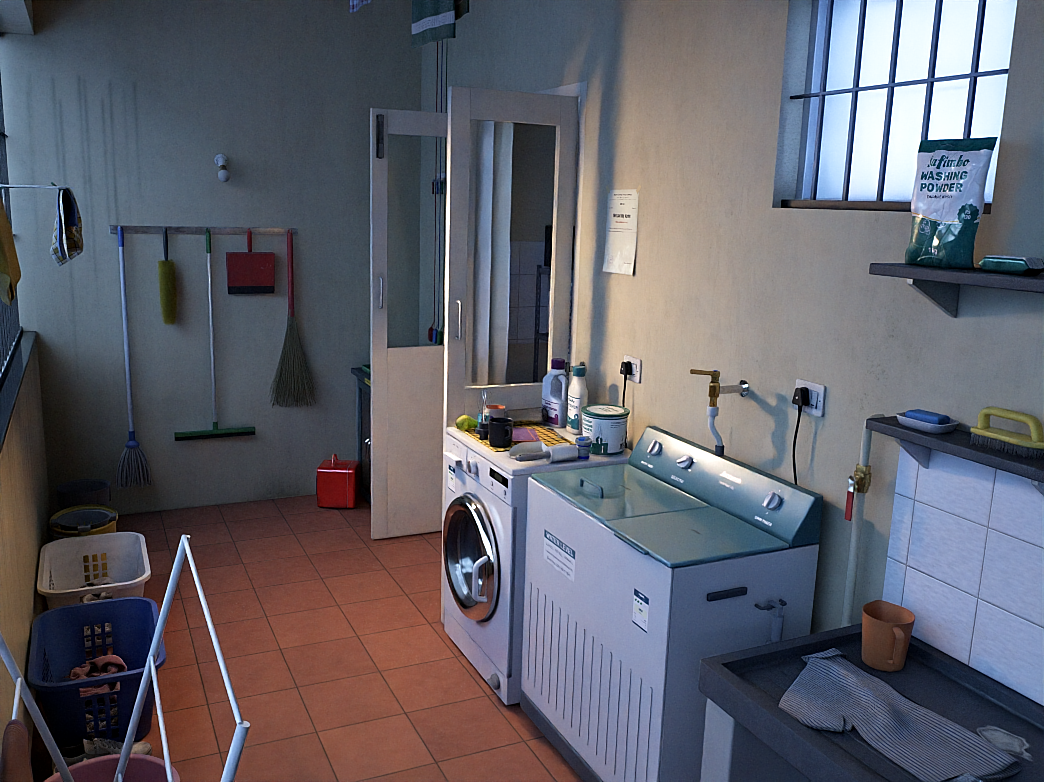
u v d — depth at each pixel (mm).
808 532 2378
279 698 3145
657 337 3132
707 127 2816
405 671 3352
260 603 3872
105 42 4418
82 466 4745
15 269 2047
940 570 2116
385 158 4263
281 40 4754
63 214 2662
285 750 2851
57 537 3893
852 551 2298
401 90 5068
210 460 5017
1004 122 1911
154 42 4508
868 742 1800
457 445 3372
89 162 4489
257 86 4749
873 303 2261
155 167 4619
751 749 2046
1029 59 1851
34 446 3865
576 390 3386
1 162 4005
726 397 2809
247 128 4768
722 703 1988
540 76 3802
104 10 4390
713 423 2695
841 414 2380
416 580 4155
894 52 2199
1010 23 2005
